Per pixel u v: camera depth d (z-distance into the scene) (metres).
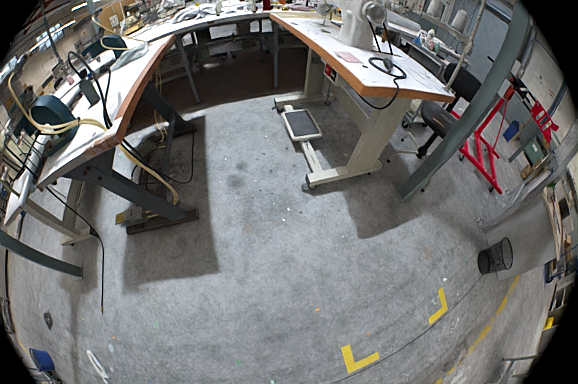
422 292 0.837
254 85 1.712
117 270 0.865
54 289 0.653
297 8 1.001
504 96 0.278
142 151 1.155
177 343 0.711
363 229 1.039
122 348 0.618
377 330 0.762
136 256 0.925
